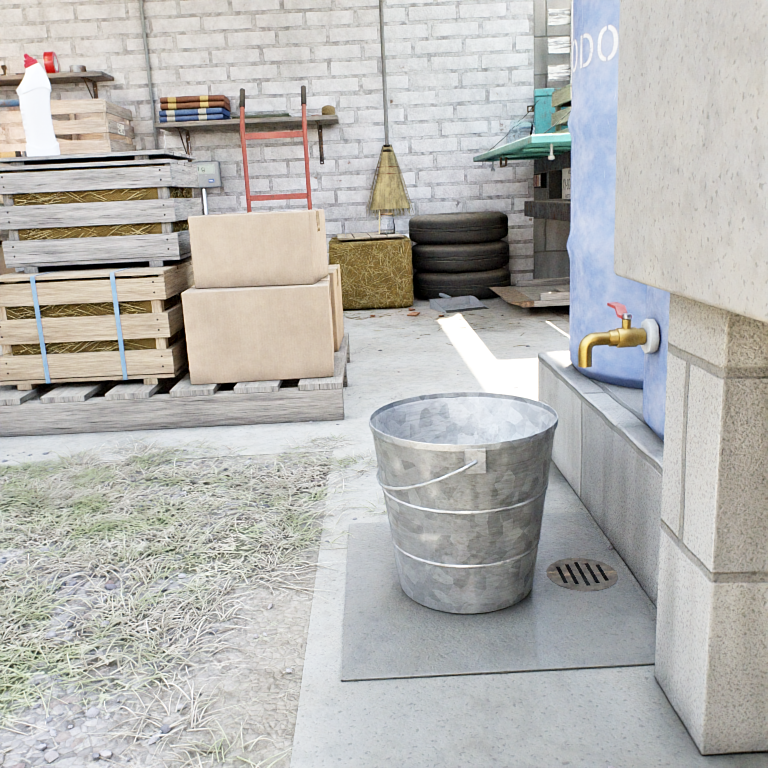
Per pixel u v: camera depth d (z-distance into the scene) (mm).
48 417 2111
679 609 859
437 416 1282
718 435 739
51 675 1023
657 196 704
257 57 4554
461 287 4298
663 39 671
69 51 4525
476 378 2532
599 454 1352
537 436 1046
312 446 1915
